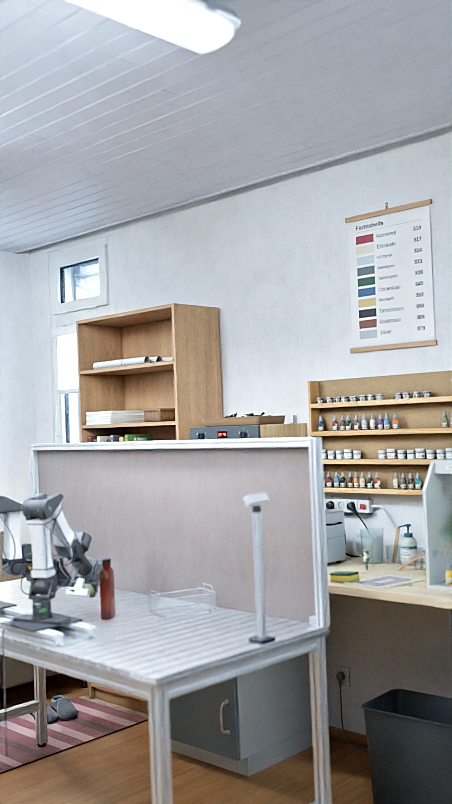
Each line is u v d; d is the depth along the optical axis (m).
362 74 2.945
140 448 3.533
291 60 2.810
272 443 3.029
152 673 2.410
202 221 4.602
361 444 3.903
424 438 3.682
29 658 2.830
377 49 2.751
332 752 3.856
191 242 4.661
